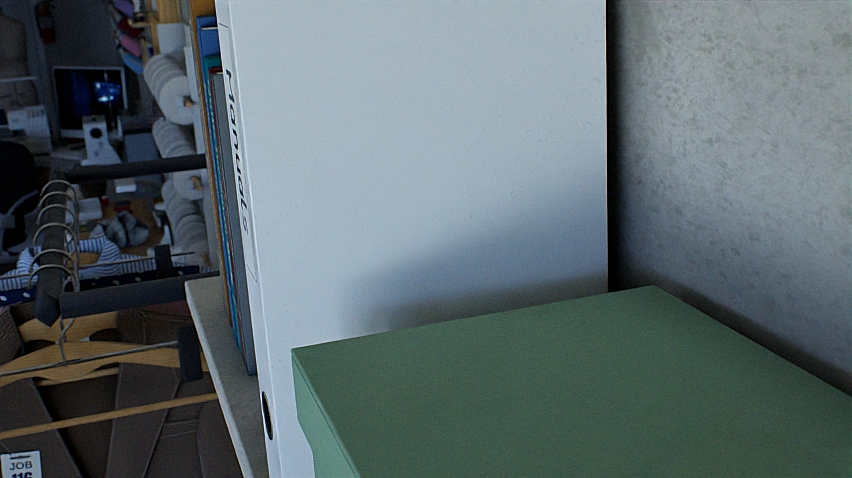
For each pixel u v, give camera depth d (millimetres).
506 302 510
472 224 493
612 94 527
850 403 355
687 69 457
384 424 360
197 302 861
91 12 9661
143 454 1310
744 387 372
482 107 479
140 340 1269
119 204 4316
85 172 1533
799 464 317
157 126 2657
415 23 458
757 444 331
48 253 1097
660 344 415
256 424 633
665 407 360
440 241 490
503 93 481
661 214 497
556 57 485
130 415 1289
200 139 2042
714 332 424
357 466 332
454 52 468
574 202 508
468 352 418
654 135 492
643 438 339
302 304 475
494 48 473
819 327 395
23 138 6486
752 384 374
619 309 456
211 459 1333
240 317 698
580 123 498
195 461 1341
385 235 480
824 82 372
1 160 5933
